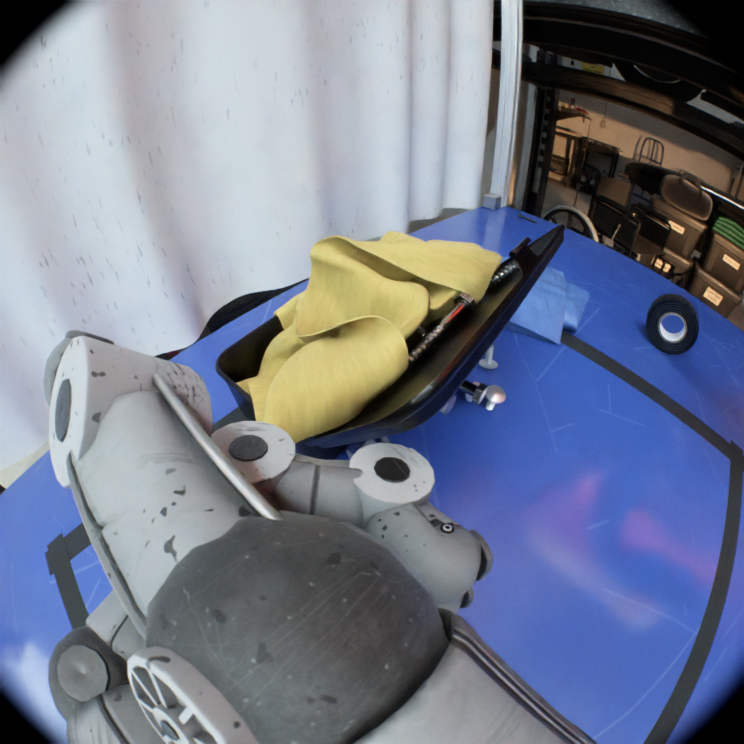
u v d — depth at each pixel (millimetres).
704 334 298
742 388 227
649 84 827
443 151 432
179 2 109
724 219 1102
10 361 172
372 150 354
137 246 214
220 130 223
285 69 203
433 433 225
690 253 1482
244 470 79
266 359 240
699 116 667
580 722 81
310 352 174
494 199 536
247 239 313
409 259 188
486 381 255
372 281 178
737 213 1000
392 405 139
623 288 365
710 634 85
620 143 2990
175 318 276
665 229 1190
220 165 248
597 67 2394
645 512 164
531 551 162
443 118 386
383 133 340
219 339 305
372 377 159
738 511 138
